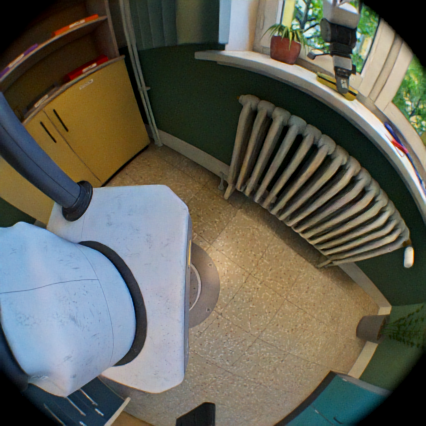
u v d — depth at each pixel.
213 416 0.265
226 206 0.986
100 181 0.981
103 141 0.781
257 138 0.487
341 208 0.445
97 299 0.094
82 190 0.210
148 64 0.562
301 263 0.817
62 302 0.060
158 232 0.197
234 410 0.347
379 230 0.298
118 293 0.131
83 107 0.508
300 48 0.225
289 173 0.492
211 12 0.154
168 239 0.194
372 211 0.293
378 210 0.274
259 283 0.781
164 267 0.178
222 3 0.107
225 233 0.910
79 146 0.644
